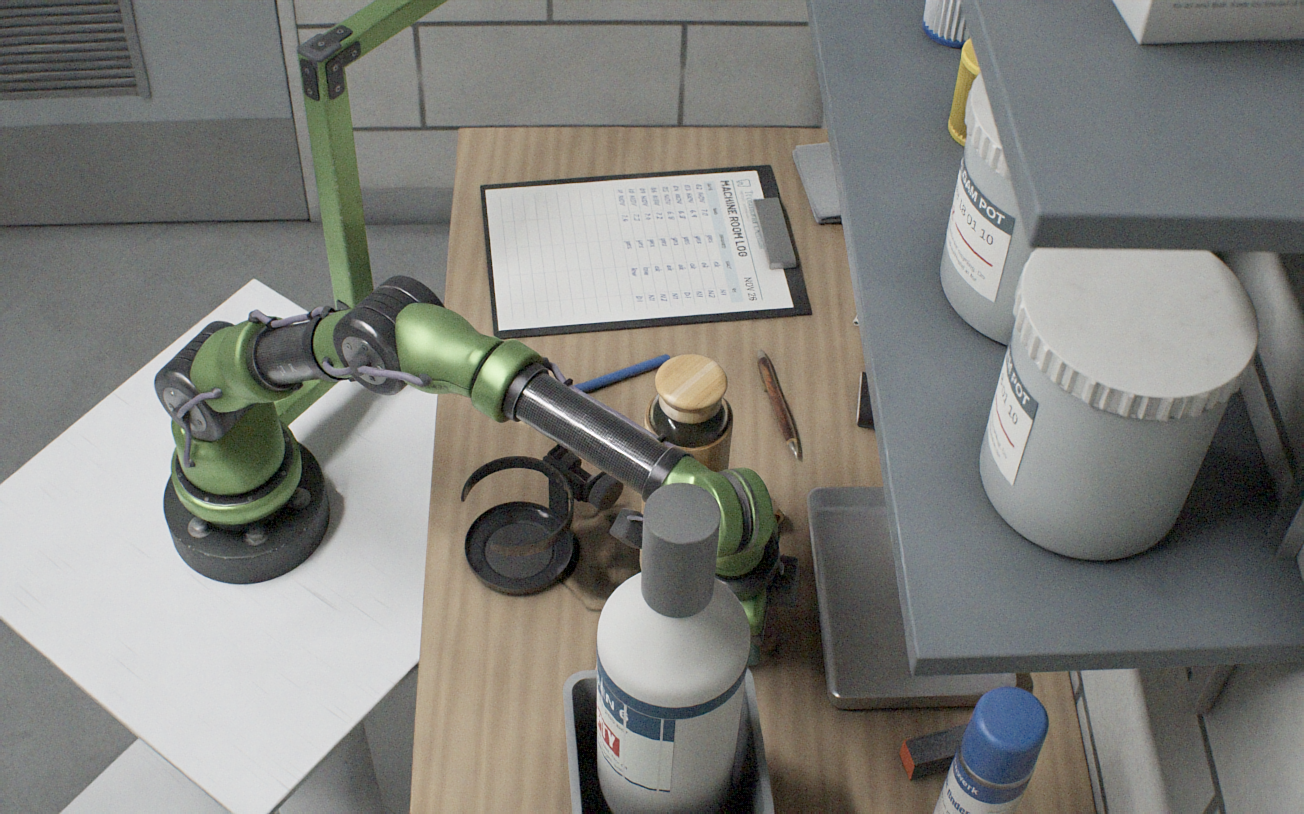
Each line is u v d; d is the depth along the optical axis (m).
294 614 1.612
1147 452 0.836
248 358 1.408
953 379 1.003
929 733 1.308
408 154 2.890
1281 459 0.941
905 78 1.200
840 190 1.127
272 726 1.527
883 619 1.408
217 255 2.950
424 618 1.402
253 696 1.548
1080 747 1.329
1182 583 0.904
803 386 1.587
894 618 1.409
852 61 1.212
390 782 2.247
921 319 1.036
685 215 1.739
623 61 2.750
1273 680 0.947
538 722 1.337
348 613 1.615
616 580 1.432
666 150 1.814
